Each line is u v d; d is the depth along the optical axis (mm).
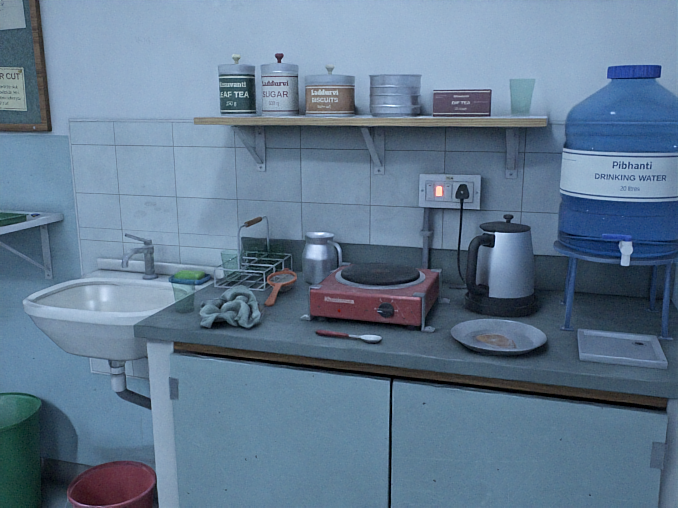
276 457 1440
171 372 1474
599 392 1220
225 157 1918
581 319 1487
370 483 1384
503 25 1626
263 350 1379
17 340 2312
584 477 1244
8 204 2196
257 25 1811
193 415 1481
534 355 1276
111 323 1669
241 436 1455
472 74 1672
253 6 1803
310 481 1427
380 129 1762
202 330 1423
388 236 1824
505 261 1492
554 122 1631
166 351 1489
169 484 1569
